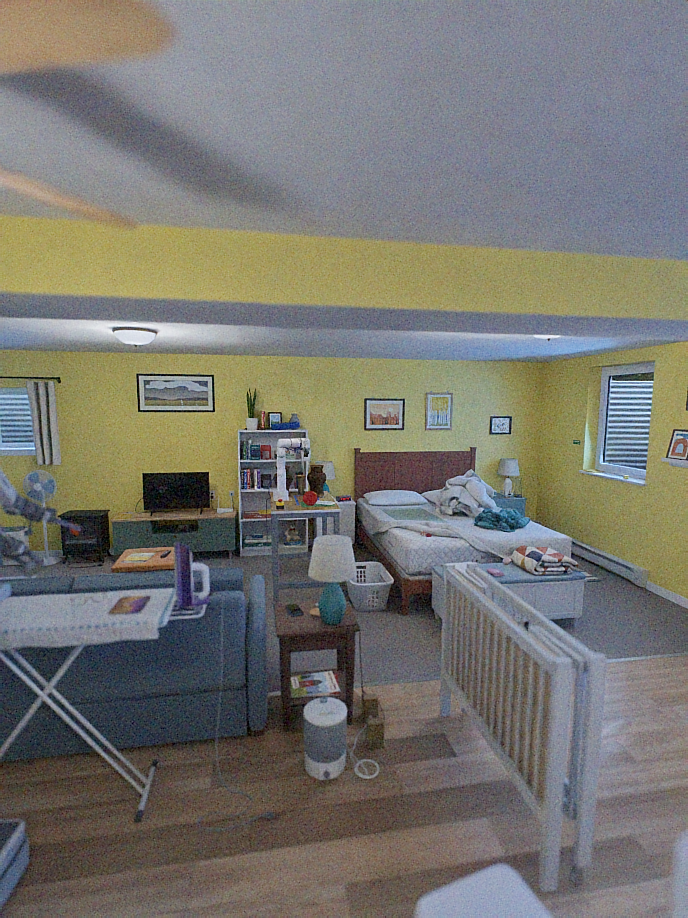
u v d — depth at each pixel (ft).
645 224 4.973
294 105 3.029
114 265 5.050
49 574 16.305
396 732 8.525
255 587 10.003
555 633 6.305
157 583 8.099
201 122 3.217
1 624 6.181
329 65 2.670
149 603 6.858
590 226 5.036
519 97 2.938
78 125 3.260
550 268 5.885
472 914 3.472
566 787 6.123
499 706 6.775
